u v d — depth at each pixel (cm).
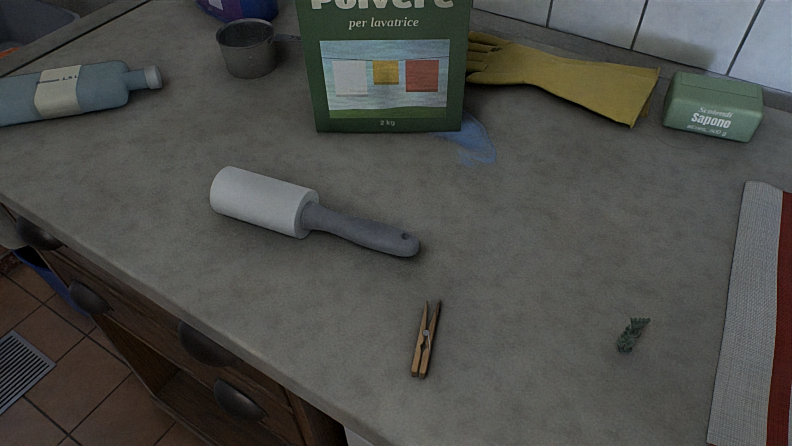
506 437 42.8
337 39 59.1
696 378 45.8
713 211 58.4
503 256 54.9
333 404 45.2
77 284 88.3
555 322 49.7
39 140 69.0
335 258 55.2
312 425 67.9
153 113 72.3
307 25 58.0
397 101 64.9
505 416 44.0
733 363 46.4
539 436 42.8
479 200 60.3
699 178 61.8
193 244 56.9
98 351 149.6
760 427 42.6
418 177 62.9
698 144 65.8
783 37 68.4
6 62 81.7
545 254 55.0
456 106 65.3
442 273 53.7
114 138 69.0
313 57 60.8
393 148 66.5
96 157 66.6
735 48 72.2
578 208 59.1
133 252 56.3
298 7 56.5
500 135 67.7
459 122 67.1
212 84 76.6
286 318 50.6
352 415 44.5
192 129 69.8
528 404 44.6
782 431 42.4
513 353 47.7
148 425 135.5
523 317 50.1
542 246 55.7
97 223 59.2
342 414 45.3
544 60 76.1
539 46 81.4
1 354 149.4
